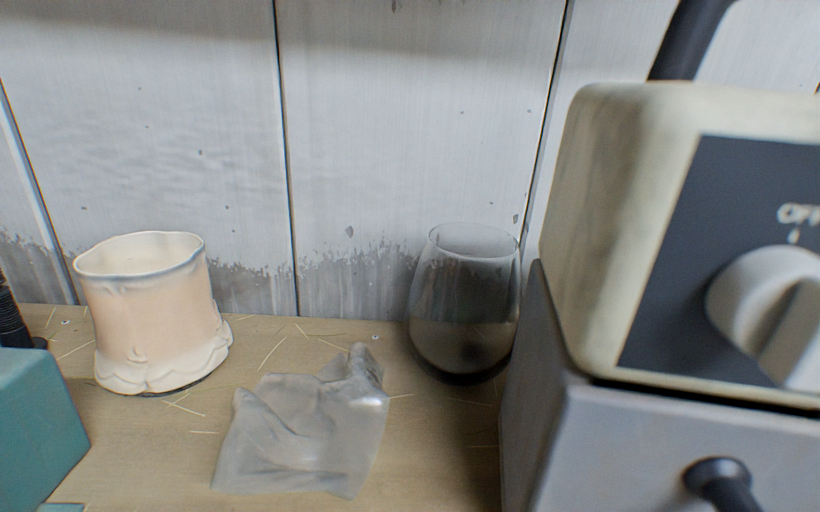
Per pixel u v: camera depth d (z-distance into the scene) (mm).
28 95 283
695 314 110
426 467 235
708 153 93
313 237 336
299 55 276
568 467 142
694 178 96
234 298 360
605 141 119
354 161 309
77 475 215
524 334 211
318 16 266
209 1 261
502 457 234
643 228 104
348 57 278
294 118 294
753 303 93
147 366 247
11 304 267
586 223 128
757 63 286
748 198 96
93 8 261
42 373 193
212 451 234
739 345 99
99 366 254
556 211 173
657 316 112
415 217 330
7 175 307
